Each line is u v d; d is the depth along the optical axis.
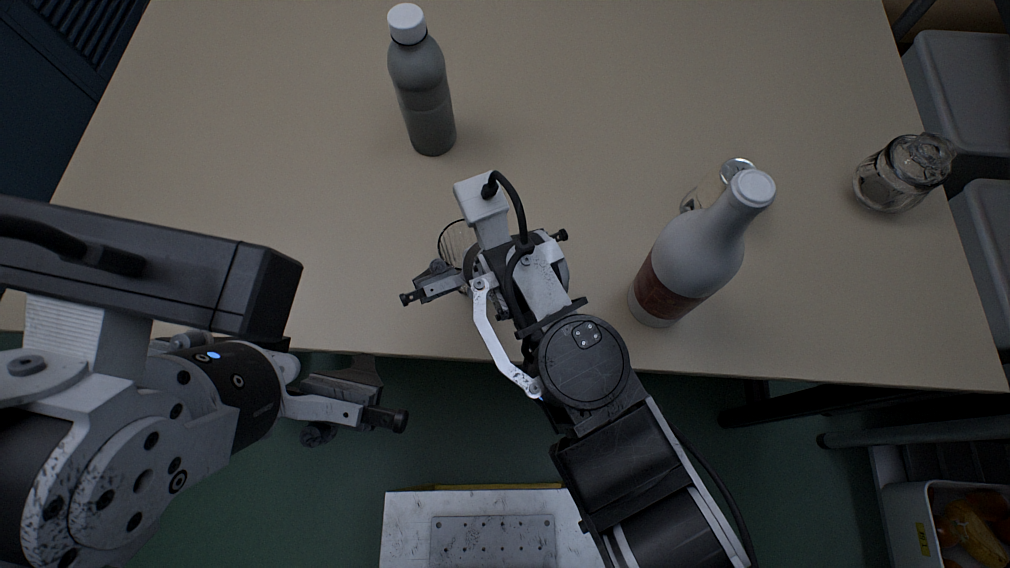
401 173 0.701
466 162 0.709
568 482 0.333
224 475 1.247
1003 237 0.895
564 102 0.754
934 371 0.596
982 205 0.918
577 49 0.797
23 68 1.280
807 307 0.627
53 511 0.135
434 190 0.690
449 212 0.676
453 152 0.715
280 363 0.255
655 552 0.305
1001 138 0.983
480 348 0.602
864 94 0.765
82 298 0.152
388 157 0.711
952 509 1.075
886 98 0.762
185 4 0.829
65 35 1.402
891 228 0.673
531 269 0.341
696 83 0.771
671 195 0.690
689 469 0.322
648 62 0.787
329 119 0.737
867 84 0.773
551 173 0.703
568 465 0.317
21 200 0.161
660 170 0.706
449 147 0.708
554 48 0.797
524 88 0.764
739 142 0.727
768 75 0.779
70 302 0.155
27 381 0.143
